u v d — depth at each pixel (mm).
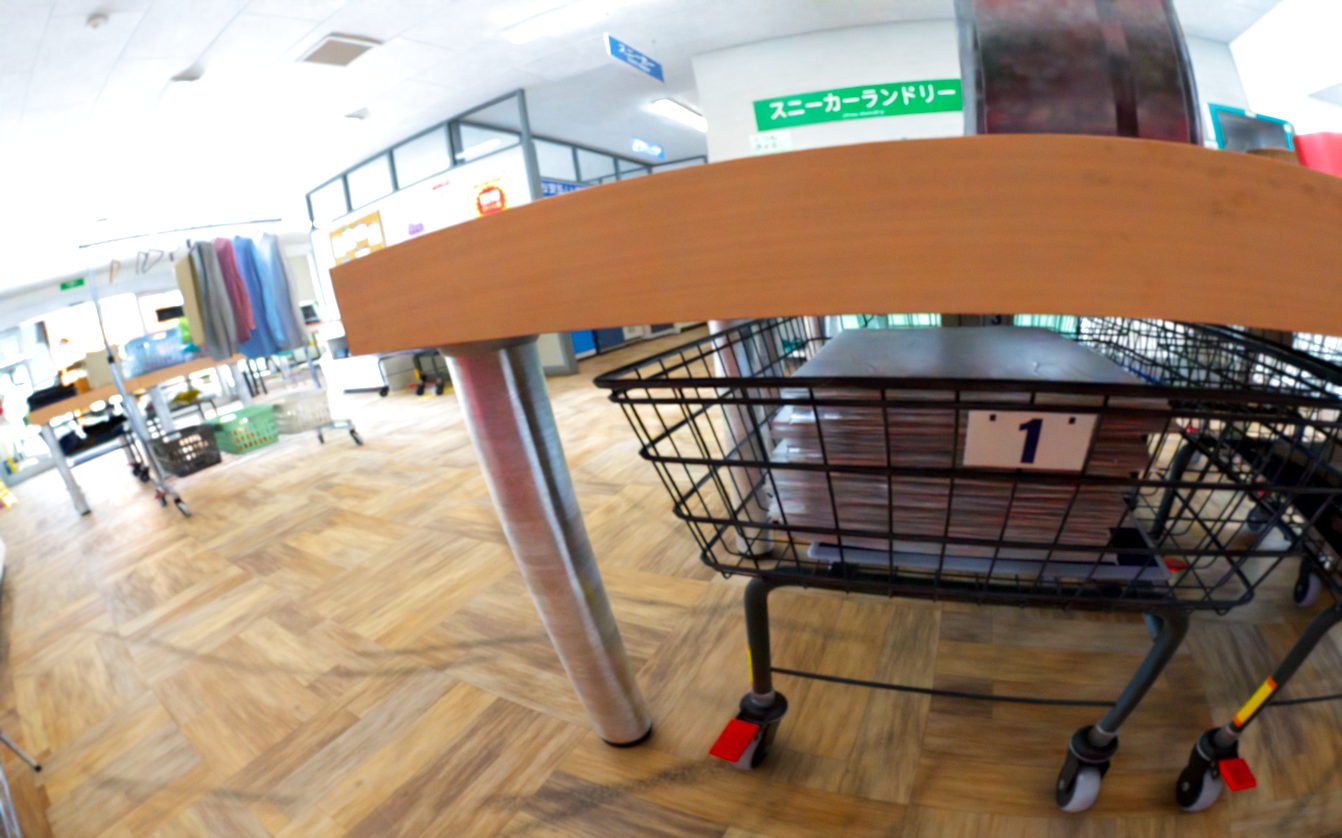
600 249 263
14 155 898
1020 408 253
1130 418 340
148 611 1010
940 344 589
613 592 1061
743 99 2685
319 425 2370
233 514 1708
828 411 428
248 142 2470
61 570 1236
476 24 1829
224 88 1614
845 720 658
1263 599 640
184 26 881
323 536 1449
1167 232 150
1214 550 252
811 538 506
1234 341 354
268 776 552
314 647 903
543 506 470
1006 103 301
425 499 1682
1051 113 287
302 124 2513
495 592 1093
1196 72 1407
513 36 1997
